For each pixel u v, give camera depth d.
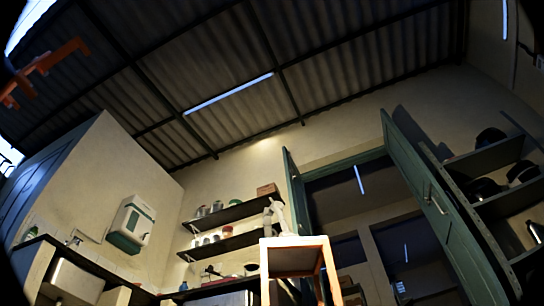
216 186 3.142
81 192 1.946
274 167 2.938
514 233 1.448
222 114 3.176
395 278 7.075
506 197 1.394
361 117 2.919
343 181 4.309
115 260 2.020
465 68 2.745
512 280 1.059
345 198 4.614
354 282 4.149
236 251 2.330
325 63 2.787
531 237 1.366
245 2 2.157
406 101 2.788
